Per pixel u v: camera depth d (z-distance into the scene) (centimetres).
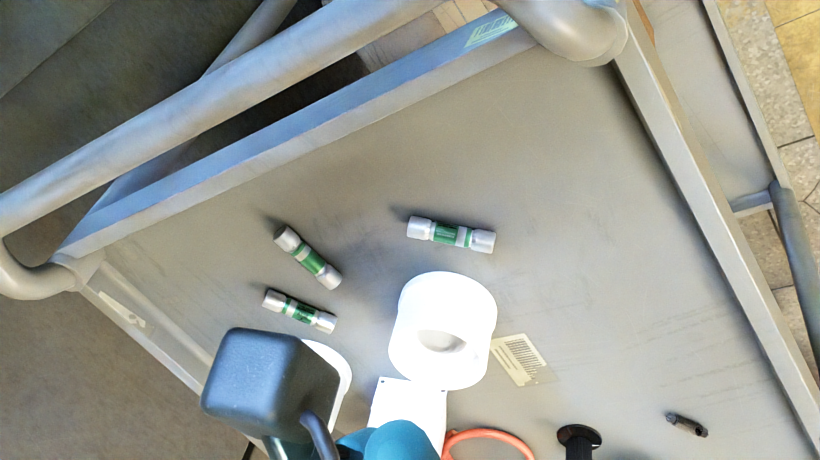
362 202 44.5
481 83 37.5
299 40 30.4
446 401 56.1
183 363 57.0
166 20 83.0
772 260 129.3
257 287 51.9
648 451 54.8
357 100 38.1
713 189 37.7
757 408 49.2
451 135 40.0
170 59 81.6
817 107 109.4
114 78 74.0
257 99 32.9
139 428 64.1
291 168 43.9
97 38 73.9
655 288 44.2
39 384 58.0
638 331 46.9
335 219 46.0
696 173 35.9
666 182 39.1
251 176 42.0
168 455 65.6
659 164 38.5
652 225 41.2
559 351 49.7
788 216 98.1
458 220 43.9
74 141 67.7
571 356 49.8
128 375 64.7
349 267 48.6
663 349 47.5
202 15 88.5
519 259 44.9
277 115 94.6
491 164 40.7
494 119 38.7
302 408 14.3
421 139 40.5
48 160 64.9
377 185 43.4
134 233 50.8
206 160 46.0
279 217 46.9
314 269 47.6
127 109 74.1
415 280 47.5
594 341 48.3
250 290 52.3
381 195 43.8
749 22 103.5
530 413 54.9
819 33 102.4
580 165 39.5
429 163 41.5
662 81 34.8
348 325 52.6
